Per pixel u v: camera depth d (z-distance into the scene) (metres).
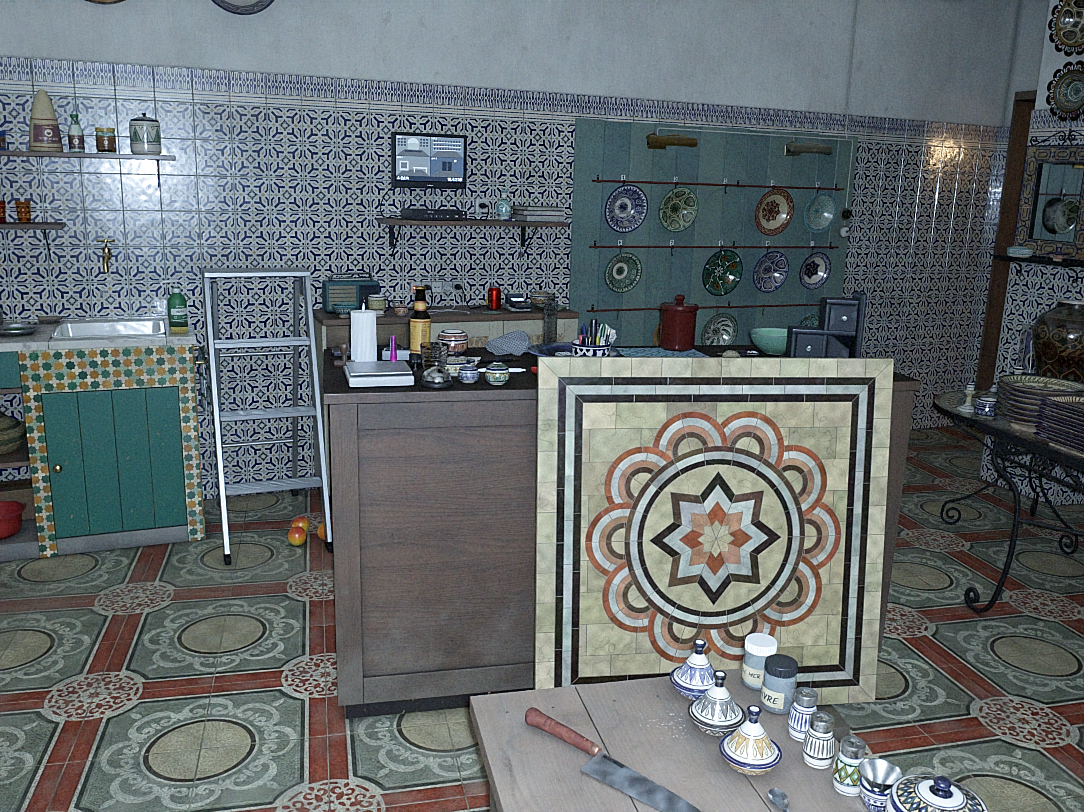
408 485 2.454
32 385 3.442
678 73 4.756
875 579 2.629
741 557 2.563
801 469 2.560
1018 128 5.650
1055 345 3.989
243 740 2.479
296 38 4.005
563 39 4.475
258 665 2.864
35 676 2.753
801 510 2.573
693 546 2.539
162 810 2.194
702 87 4.828
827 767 1.255
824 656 2.633
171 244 3.991
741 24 4.833
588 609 2.516
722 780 1.224
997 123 5.678
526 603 2.616
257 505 4.247
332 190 4.205
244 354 3.961
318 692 2.725
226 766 2.368
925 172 5.532
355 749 2.458
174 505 3.751
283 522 4.050
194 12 3.826
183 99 3.878
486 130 4.421
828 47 5.074
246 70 3.956
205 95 3.909
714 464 2.522
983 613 3.372
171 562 3.597
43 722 2.525
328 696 2.706
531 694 1.418
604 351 2.550
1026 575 3.722
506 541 2.557
